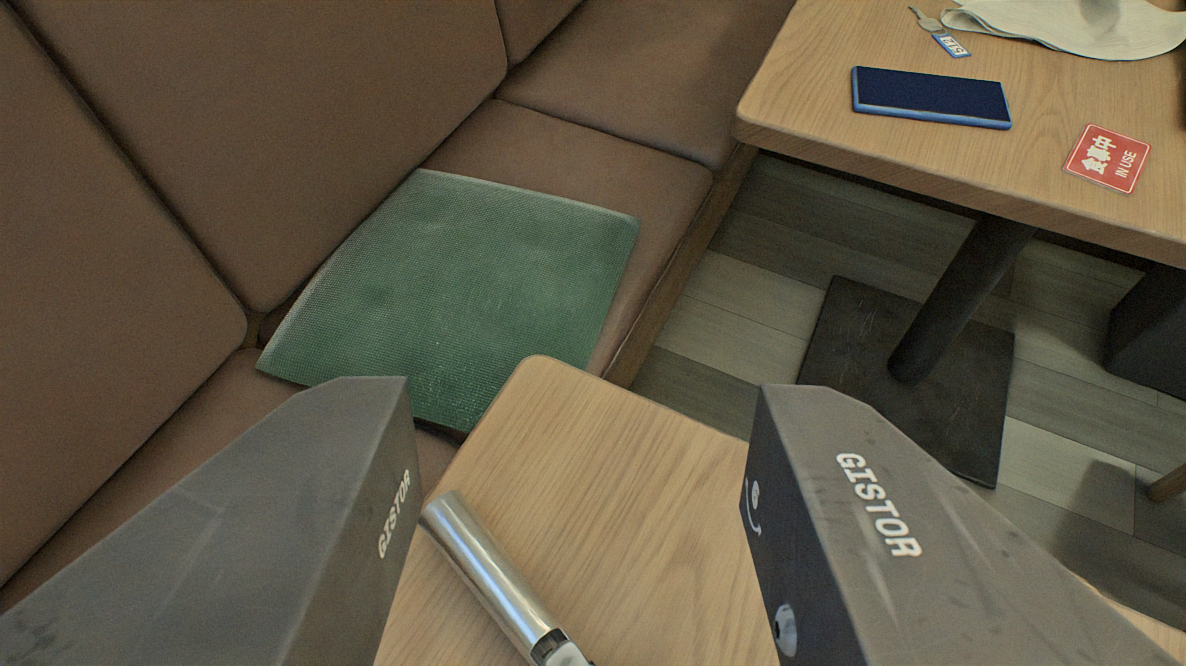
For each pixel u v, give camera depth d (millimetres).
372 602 86
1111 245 608
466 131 1115
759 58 1245
